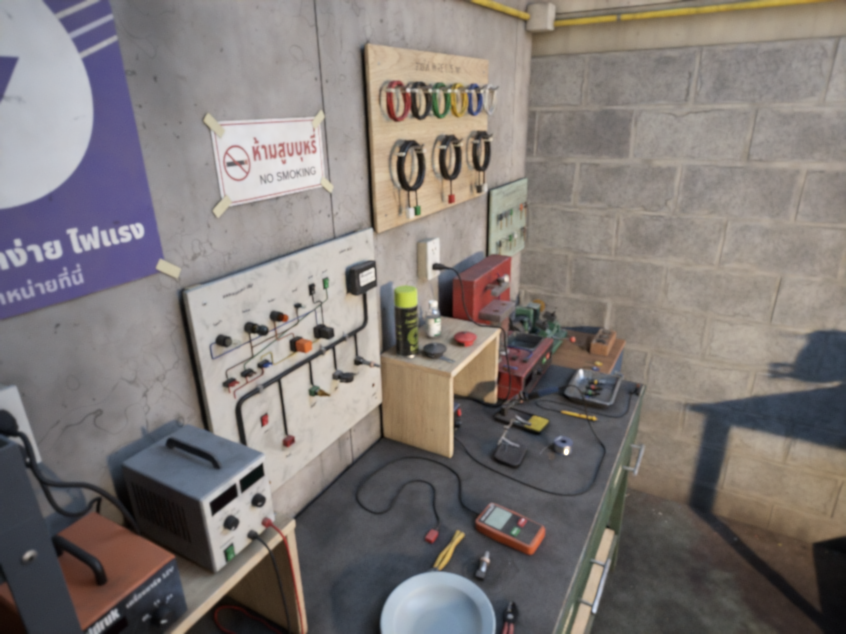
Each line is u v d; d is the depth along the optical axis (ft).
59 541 2.371
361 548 4.105
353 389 4.744
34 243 2.440
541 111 7.570
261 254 3.664
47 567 1.262
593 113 7.252
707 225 7.028
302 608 3.381
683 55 6.549
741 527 8.035
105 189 2.675
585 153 7.469
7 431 2.228
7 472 1.153
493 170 6.920
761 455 7.663
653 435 8.359
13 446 1.154
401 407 5.211
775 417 7.414
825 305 6.691
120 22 2.624
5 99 2.262
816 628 6.522
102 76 2.583
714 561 7.459
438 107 5.251
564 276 8.207
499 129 6.867
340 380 4.347
